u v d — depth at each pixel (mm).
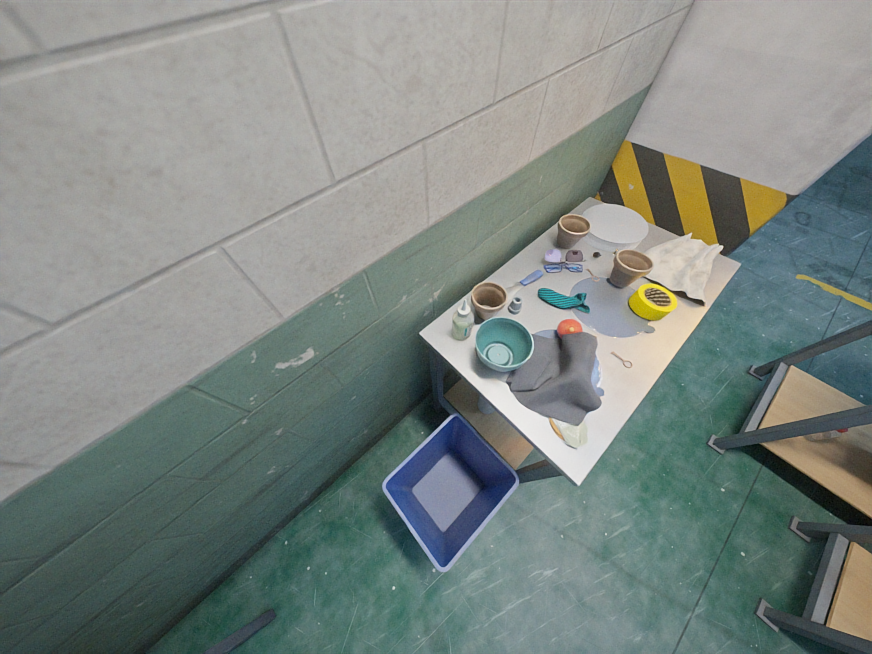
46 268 299
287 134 371
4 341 312
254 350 561
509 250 1132
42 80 232
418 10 385
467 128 578
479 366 859
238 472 797
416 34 402
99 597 720
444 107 509
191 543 865
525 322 934
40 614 614
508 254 1151
